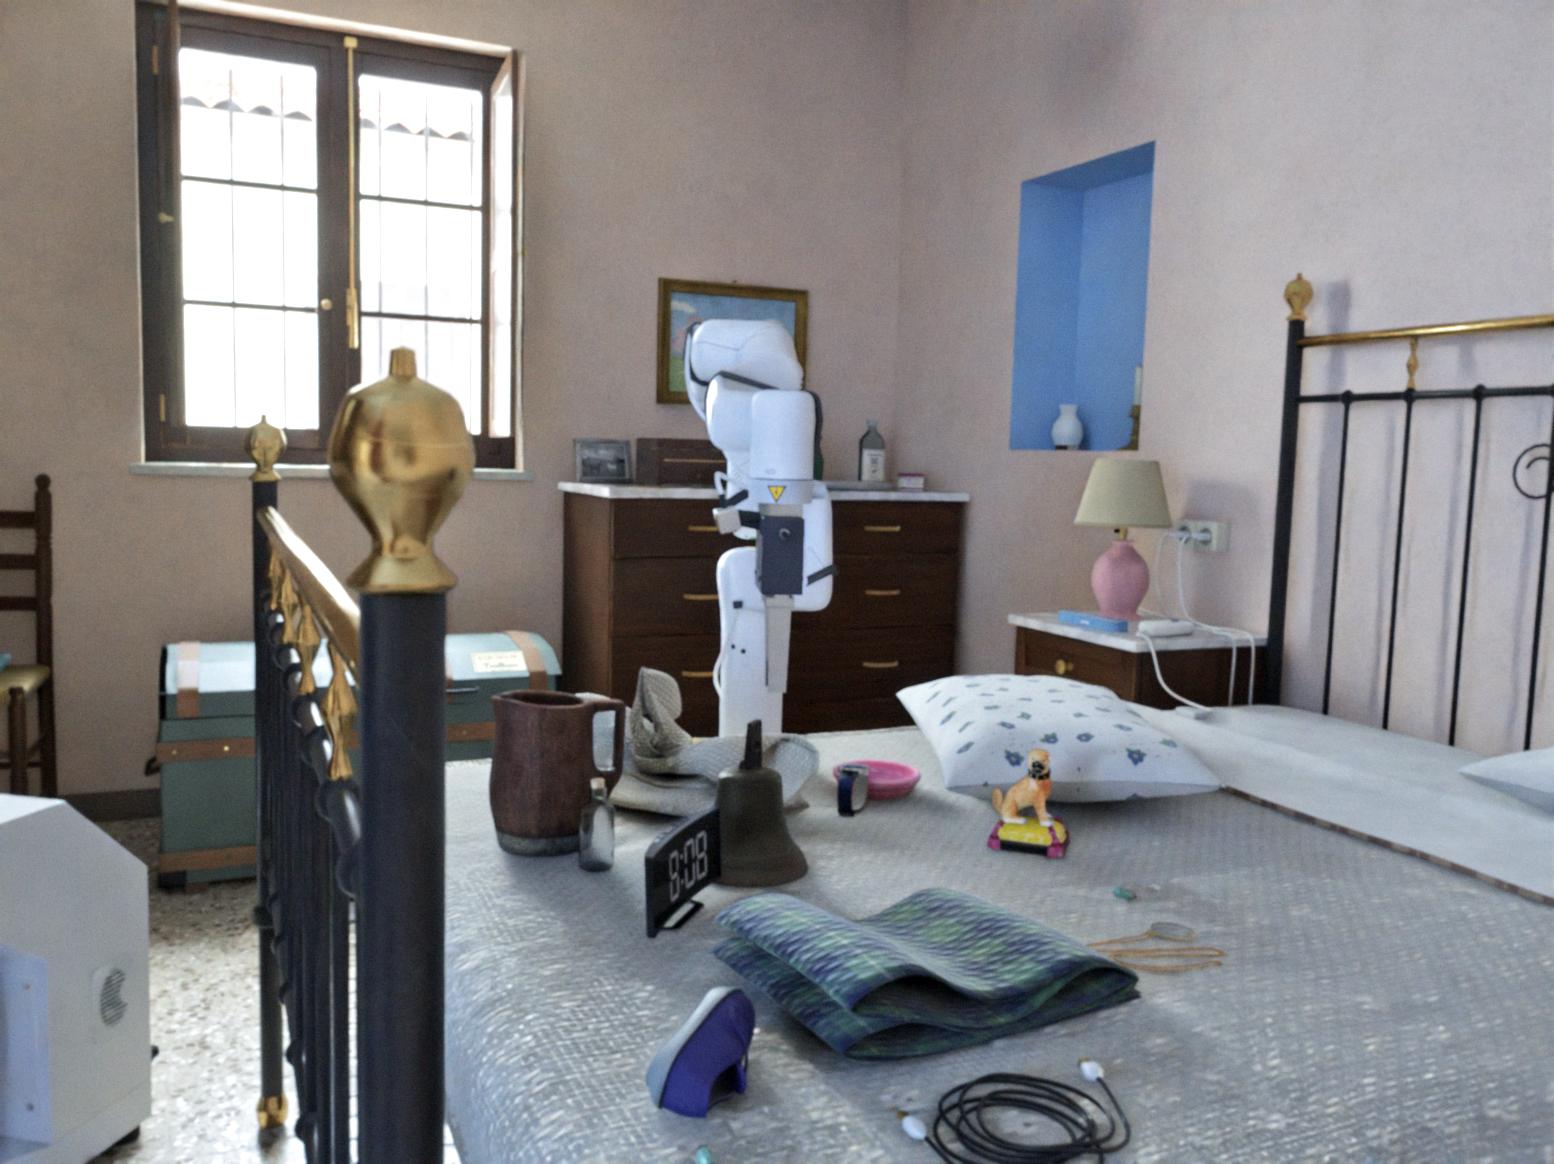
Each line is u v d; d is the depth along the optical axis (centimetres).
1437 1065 100.7
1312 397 250.1
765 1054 99.3
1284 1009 108.6
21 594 316.7
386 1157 50.4
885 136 405.2
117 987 175.6
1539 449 214.3
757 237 390.2
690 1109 86.6
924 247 397.1
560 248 364.9
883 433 415.8
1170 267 295.8
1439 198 231.0
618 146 369.1
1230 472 279.4
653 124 372.8
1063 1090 93.5
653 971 114.7
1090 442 357.7
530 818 141.1
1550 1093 96.6
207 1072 200.4
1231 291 278.3
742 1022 92.4
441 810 50.4
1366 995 112.3
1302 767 190.6
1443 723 231.9
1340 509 244.9
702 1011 92.7
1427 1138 88.7
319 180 344.9
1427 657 234.7
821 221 398.8
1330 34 252.8
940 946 111.7
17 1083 164.3
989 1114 91.3
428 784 49.5
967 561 377.2
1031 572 347.8
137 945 178.2
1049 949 107.6
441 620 49.6
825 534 186.2
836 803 169.0
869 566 359.6
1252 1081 96.0
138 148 326.4
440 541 358.9
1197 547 283.3
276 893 155.4
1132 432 319.4
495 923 125.2
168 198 322.6
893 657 366.0
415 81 352.8
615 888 133.9
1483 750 224.6
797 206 394.8
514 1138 88.6
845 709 361.0
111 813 329.2
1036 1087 93.5
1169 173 295.6
